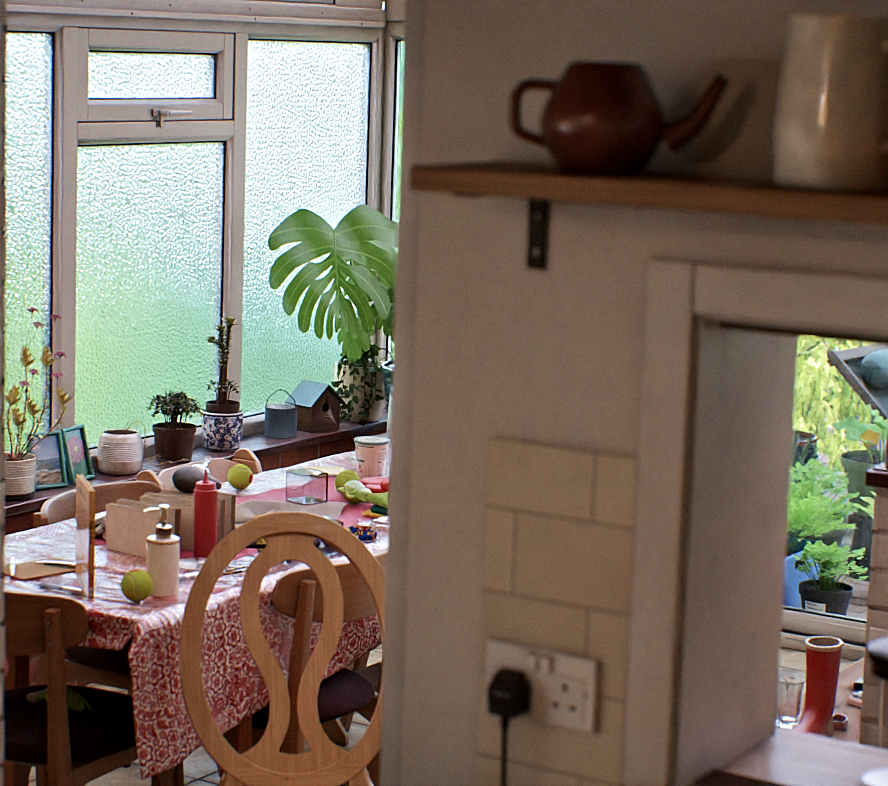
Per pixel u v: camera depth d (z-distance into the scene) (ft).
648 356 8.094
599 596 8.333
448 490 8.665
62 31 21.278
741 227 7.893
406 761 8.915
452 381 8.599
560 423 8.369
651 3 7.978
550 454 8.375
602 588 8.322
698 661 8.327
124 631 14.960
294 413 24.492
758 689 8.858
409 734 8.892
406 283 8.740
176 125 22.891
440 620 8.753
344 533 14.616
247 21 23.535
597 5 8.092
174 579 15.553
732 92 7.853
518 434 8.470
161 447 22.794
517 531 8.489
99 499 18.630
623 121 7.541
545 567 8.442
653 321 8.068
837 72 7.116
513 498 8.482
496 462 8.504
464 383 8.571
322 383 24.976
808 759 8.746
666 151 8.013
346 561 16.229
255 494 19.111
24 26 20.829
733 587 8.531
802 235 7.775
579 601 8.381
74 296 21.833
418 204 8.669
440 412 8.644
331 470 20.165
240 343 24.243
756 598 8.738
